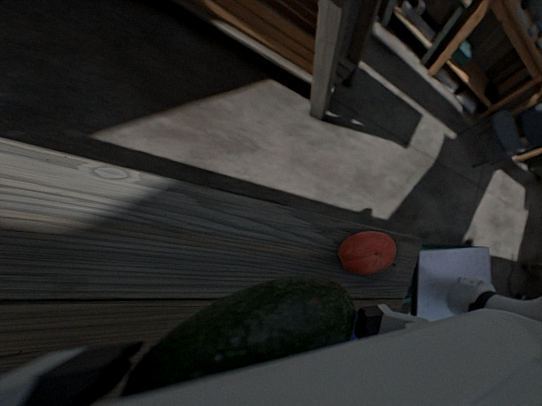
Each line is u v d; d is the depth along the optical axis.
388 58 1.483
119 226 0.163
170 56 0.737
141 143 0.659
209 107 0.784
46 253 0.141
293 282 0.079
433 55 1.885
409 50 1.661
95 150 0.600
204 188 0.198
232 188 0.789
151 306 0.166
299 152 0.972
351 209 1.098
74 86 0.595
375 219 1.185
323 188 1.018
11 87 0.532
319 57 0.692
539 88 1.819
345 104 1.182
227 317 0.061
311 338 0.065
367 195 1.177
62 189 0.149
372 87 1.338
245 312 0.062
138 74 0.679
